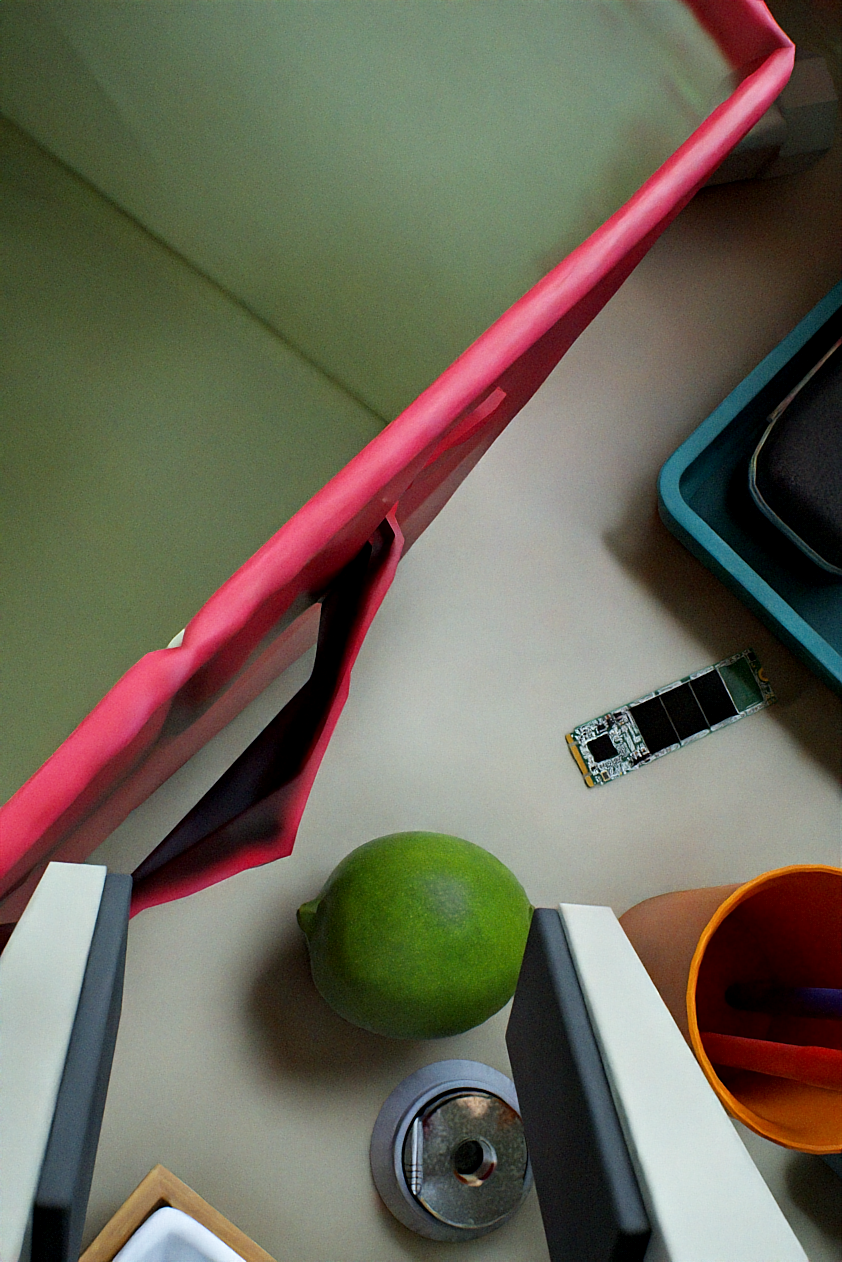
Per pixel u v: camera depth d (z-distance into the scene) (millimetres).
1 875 160
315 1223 427
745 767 490
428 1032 404
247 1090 431
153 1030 428
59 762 162
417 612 474
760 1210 81
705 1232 78
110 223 424
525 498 492
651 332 517
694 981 371
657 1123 86
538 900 463
